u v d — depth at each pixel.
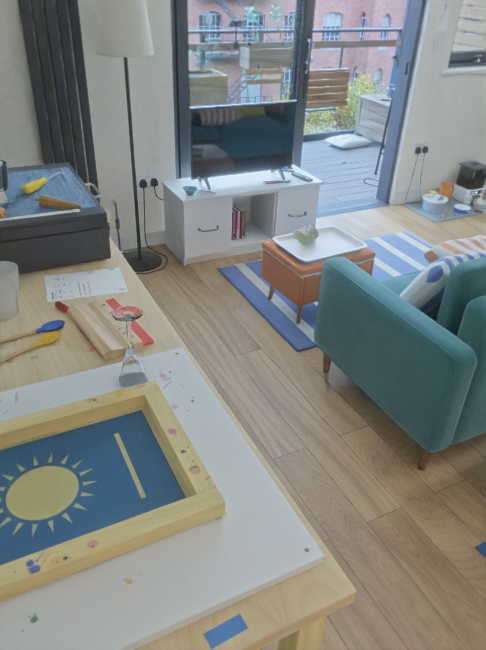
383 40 6.017
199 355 2.827
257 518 0.912
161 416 1.056
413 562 1.896
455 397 1.960
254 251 3.852
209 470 0.993
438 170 4.754
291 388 2.638
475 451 2.343
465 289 1.984
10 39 2.916
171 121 3.510
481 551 1.937
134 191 3.391
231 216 3.589
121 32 2.816
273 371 2.742
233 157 3.580
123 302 1.493
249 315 3.163
